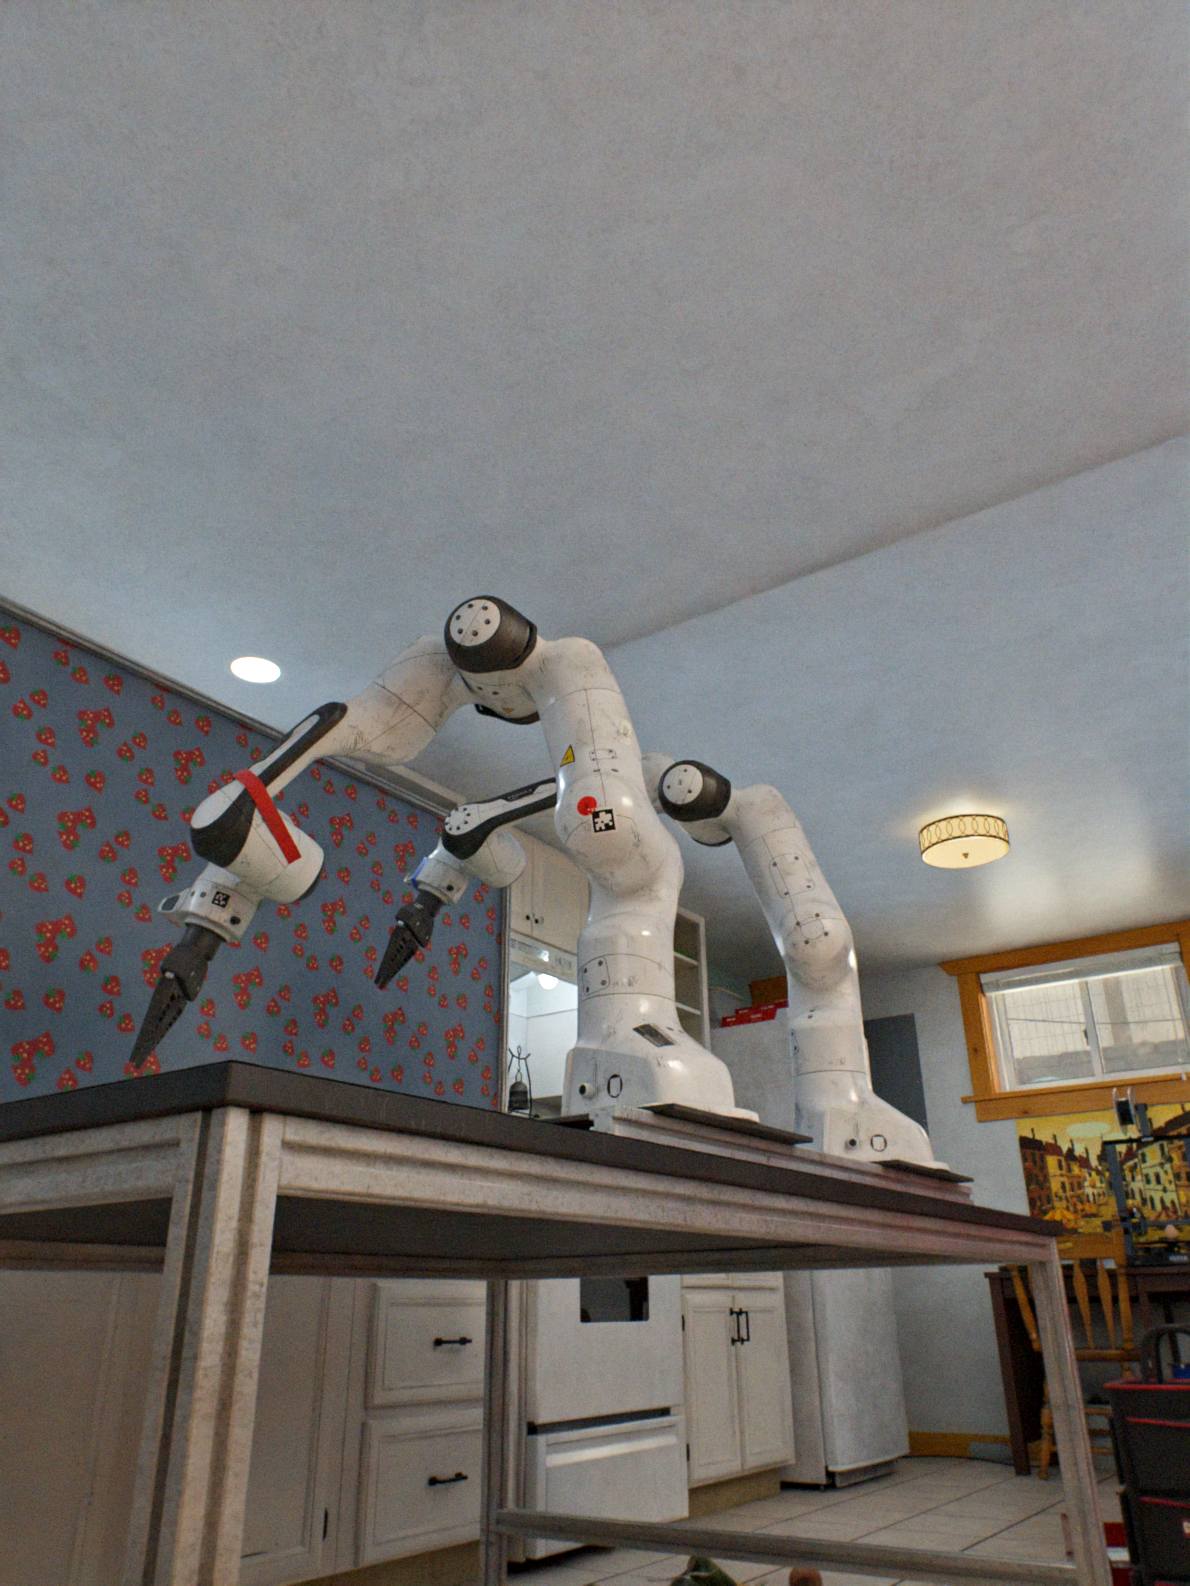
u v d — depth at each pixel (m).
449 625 1.443
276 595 2.532
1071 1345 1.949
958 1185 1.680
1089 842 4.359
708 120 1.536
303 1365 2.487
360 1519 2.514
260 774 1.426
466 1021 2.817
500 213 1.661
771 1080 4.764
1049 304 1.825
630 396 1.996
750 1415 3.934
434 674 1.498
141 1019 2.080
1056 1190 5.191
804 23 1.422
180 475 2.168
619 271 1.757
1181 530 2.612
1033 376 1.966
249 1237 0.663
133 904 2.124
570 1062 1.222
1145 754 3.670
